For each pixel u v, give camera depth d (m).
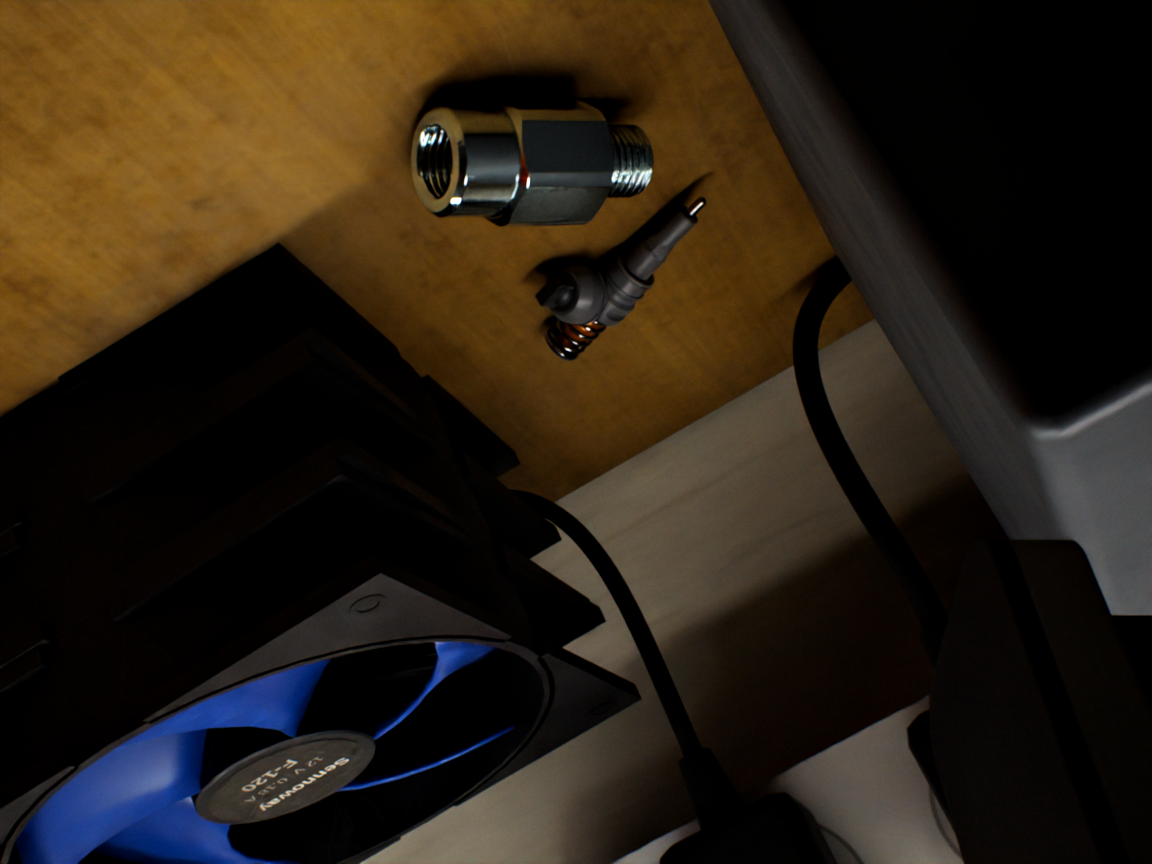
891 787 0.383
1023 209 0.186
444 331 0.385
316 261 0.347
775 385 0.466
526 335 0.399
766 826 0.368
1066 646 0.116
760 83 0.298
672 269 0.400
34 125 0.289
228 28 0.288
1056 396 0.177
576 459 0.458
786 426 0.461
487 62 0.319
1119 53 0.188
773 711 0.435
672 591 0.456
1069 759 0.109
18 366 0.339
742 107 0.360
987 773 0.124
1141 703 0.113
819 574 0.443
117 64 0.285
